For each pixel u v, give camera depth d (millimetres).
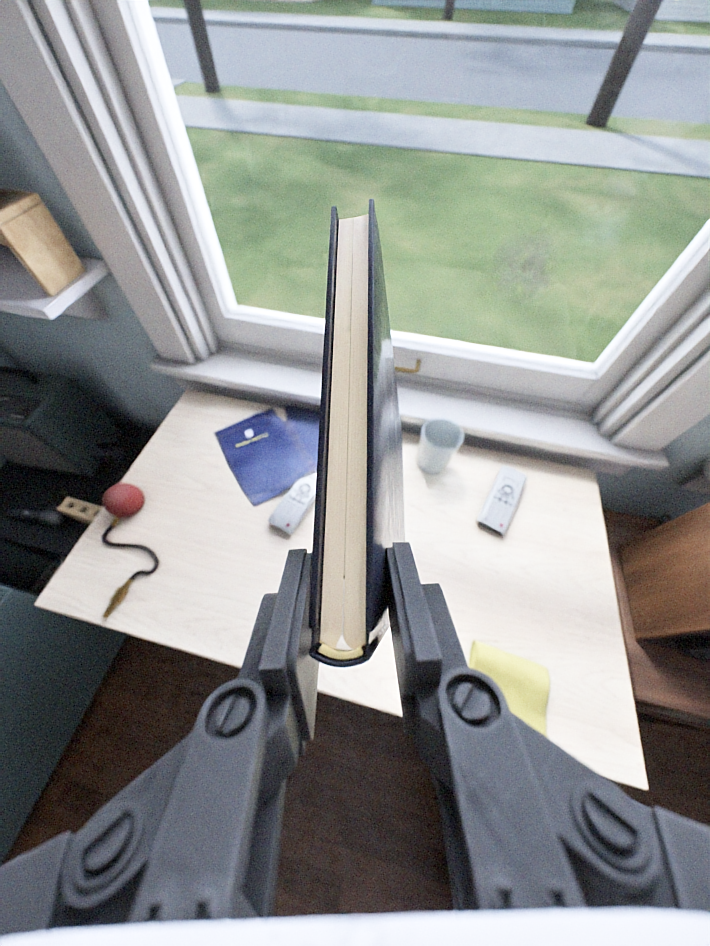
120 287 684
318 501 92
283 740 65
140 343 810
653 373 583
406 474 718
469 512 672
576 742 482
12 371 807
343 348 110
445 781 66
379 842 941
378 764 1030
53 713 896
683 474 733
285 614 77
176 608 571
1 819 813
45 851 52
